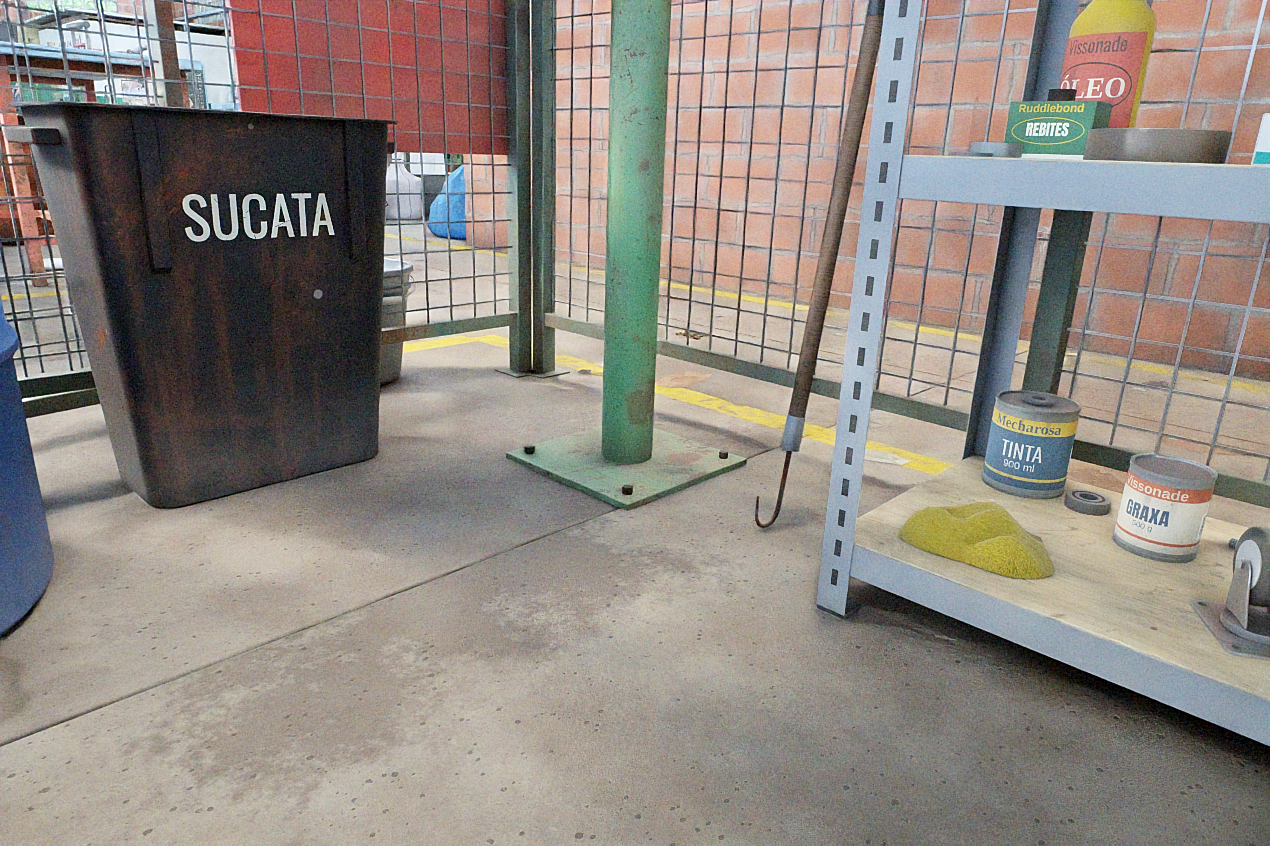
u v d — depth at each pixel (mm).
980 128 2549
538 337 1965
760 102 3070
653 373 1382
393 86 1627
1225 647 760
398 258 3912
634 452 1399
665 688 839
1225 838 676
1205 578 894
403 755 734
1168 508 911
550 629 934
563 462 1402
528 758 735
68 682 814
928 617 988
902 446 1580
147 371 1116
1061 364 1192
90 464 1351
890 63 803
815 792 708
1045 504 1074
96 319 1131
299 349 1259
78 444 1435
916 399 1346
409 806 677
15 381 928
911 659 903
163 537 1115
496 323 1902
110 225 1037
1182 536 917
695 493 1324
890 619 981
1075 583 872
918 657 907
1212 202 651
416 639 906
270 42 1447
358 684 827
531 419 1657
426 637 910
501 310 2754
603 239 3785
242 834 644
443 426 1596
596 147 3700
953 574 882
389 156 9491
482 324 1874
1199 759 765
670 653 898
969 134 2575
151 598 967
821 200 2976
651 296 1328
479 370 2005
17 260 3429
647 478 1346
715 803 692
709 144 3268
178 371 1142
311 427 1312
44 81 3666
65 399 1475
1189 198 660
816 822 676
